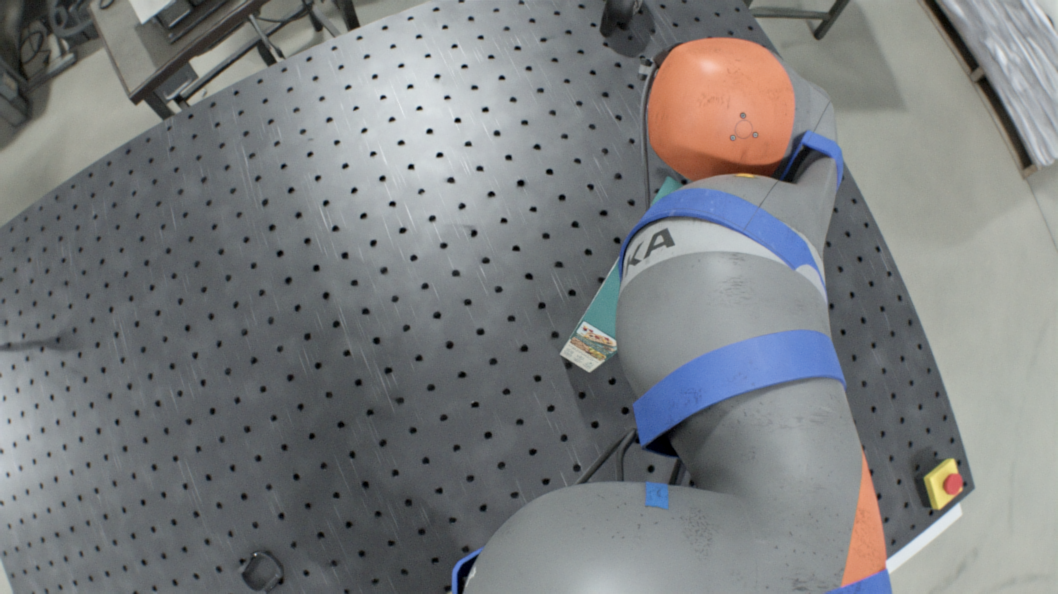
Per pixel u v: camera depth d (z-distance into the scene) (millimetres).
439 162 1043
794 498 275
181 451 932
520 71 1083
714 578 234
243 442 940
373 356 974
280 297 990
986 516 1734
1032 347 1872
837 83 2065
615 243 1033
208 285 991
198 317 980
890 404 973
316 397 959
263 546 905
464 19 1106
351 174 1036
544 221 1025
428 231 1018
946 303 1898
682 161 459
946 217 1969
